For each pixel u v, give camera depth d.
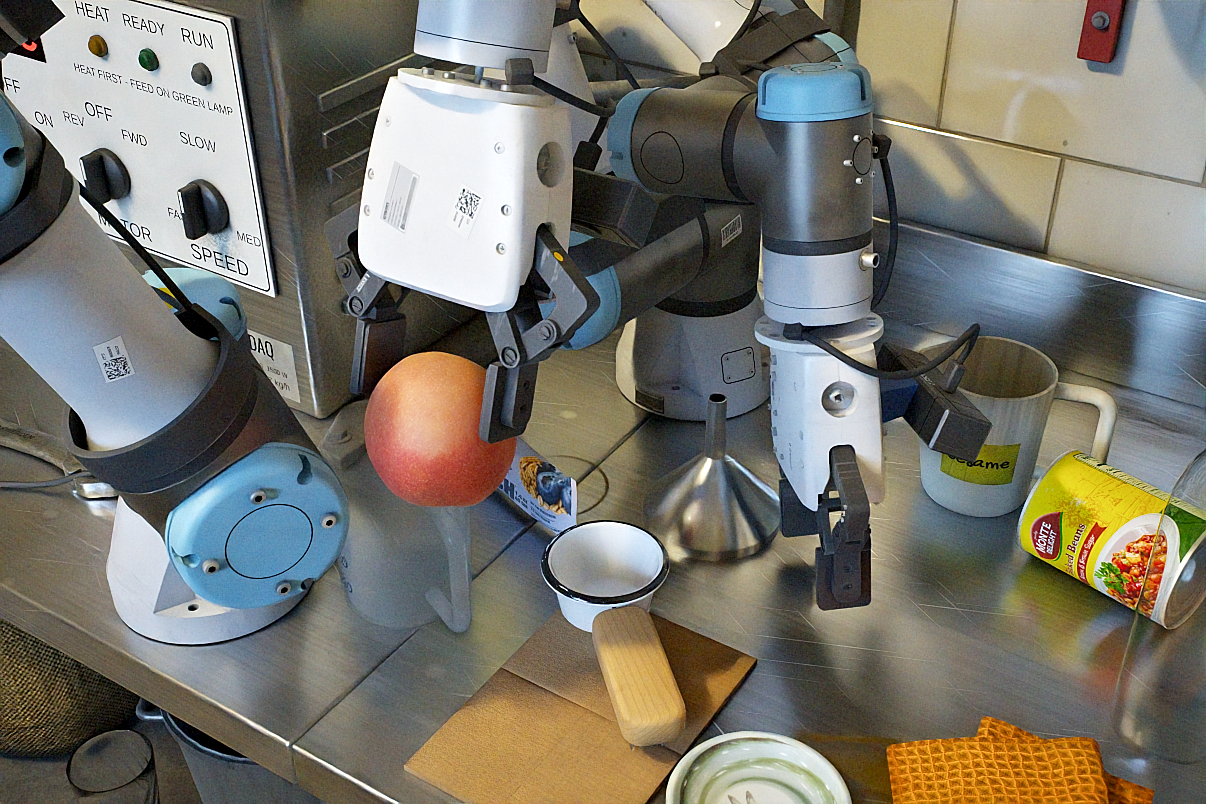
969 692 0.808
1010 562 0.906
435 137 0.637
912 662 0.829
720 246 0.968
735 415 1.048
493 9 0.611
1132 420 1.044
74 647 0.871
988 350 0.957
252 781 1.345
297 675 0.821
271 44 0.865
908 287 1.148
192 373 0.653
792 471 0.815
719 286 1.002
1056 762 0.742
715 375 1.028
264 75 0.876
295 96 0.895
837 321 0.773
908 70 1.073
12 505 0.960
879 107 1.101
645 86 1.069
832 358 0.767
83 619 0.863
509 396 0.660
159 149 0.963
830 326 0.799
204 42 0.885
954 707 0.798
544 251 0.638
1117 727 0.786
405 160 0.650
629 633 0.794
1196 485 0.976
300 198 0.927
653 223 0.904
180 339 0.650
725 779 0.741
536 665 0.821
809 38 0.885
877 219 1.134
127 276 0.623
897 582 0.890
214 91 0.902
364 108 0.955
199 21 0.878
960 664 0.828
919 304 1.150
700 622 0.858
